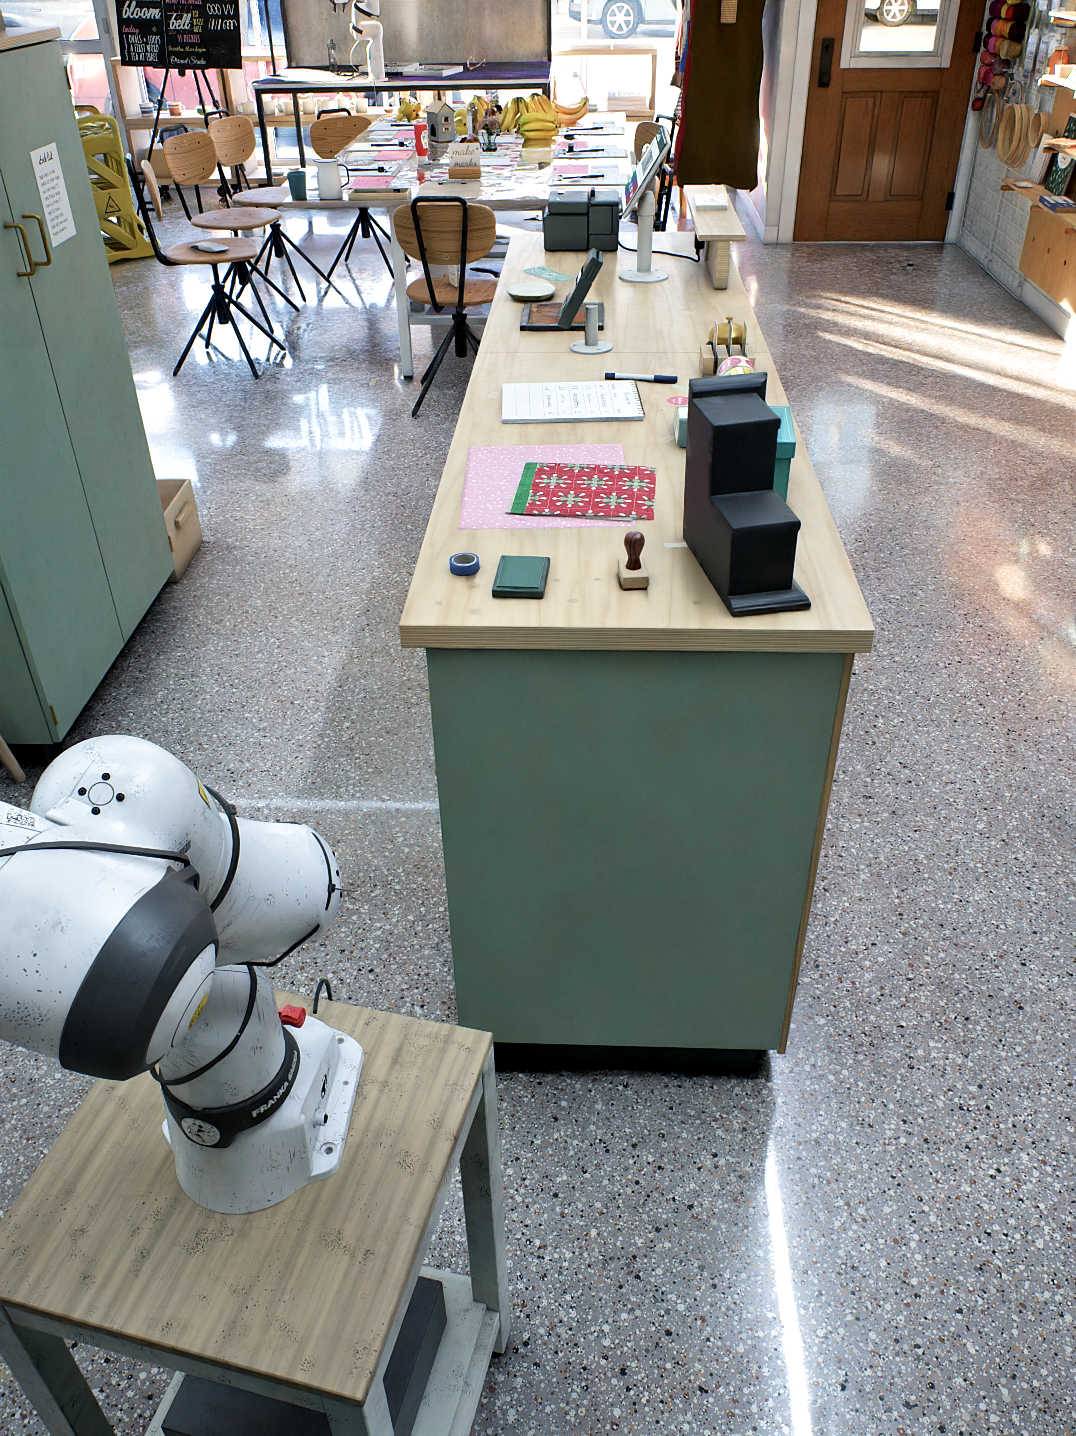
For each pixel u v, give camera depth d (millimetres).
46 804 639
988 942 2207
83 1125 1134
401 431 4469
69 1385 1132
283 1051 1027
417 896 2341
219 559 3597
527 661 1471
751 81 6583
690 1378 1557
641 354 2302
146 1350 979
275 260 6795
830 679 1464
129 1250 1026
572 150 5250
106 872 574
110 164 6964
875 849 2432
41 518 2549
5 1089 1966
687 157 6814
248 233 7413
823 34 6270
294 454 4296
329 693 2961
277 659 3102
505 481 1791
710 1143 1857
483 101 5835
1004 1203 1759
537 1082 1961
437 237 4176
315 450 4325
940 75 6356
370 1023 1235
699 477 1496
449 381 4943
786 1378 1554
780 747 1531
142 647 3167
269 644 3168
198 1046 936
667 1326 1615
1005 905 2288
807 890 1691
